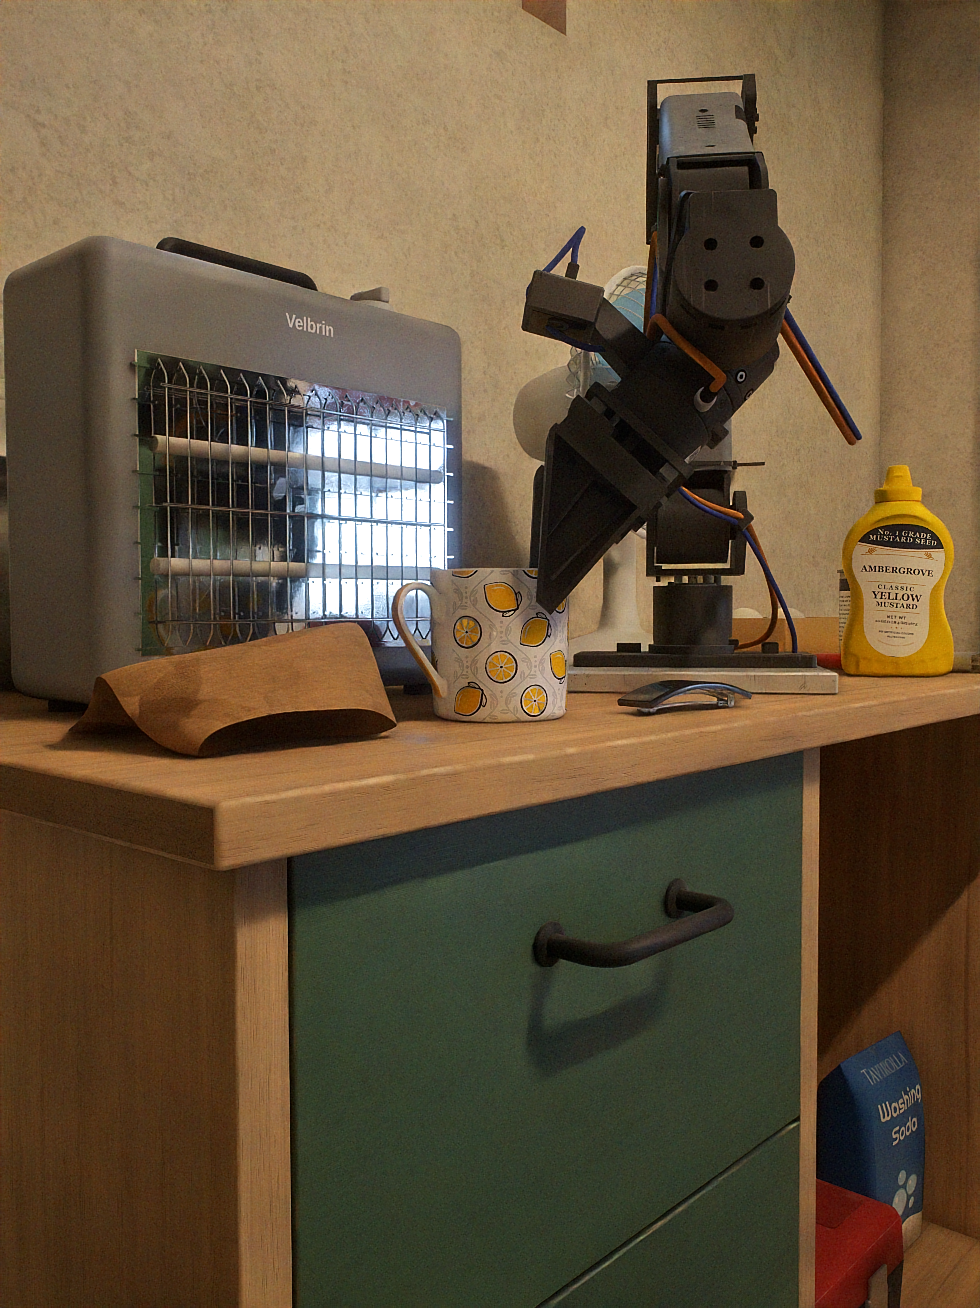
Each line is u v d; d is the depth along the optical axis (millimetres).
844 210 1954
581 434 585
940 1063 1500
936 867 1495
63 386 628
